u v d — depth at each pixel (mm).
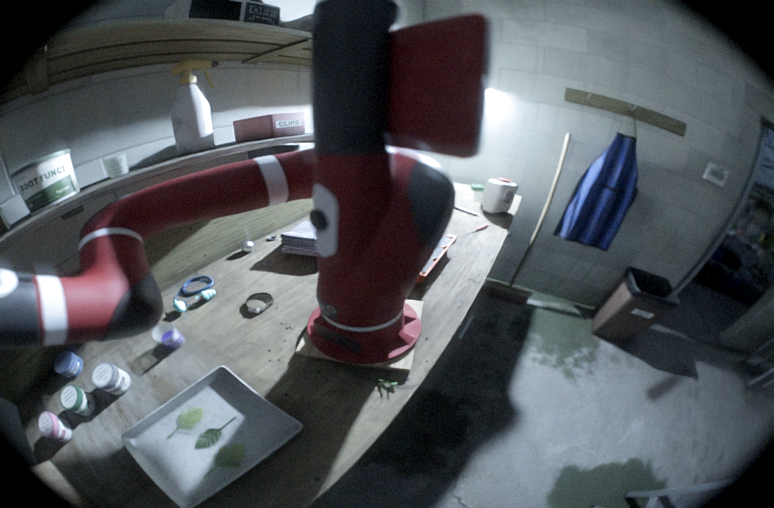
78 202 194
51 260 265
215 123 498
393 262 299
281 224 878
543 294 1772
